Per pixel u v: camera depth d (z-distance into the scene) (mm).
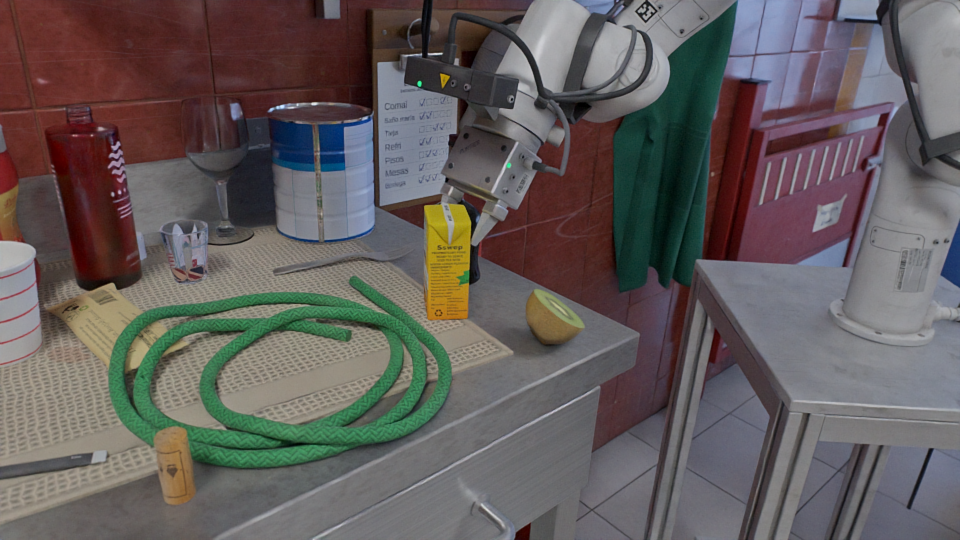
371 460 469
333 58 956
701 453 1854
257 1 862
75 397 518
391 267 773
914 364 810
